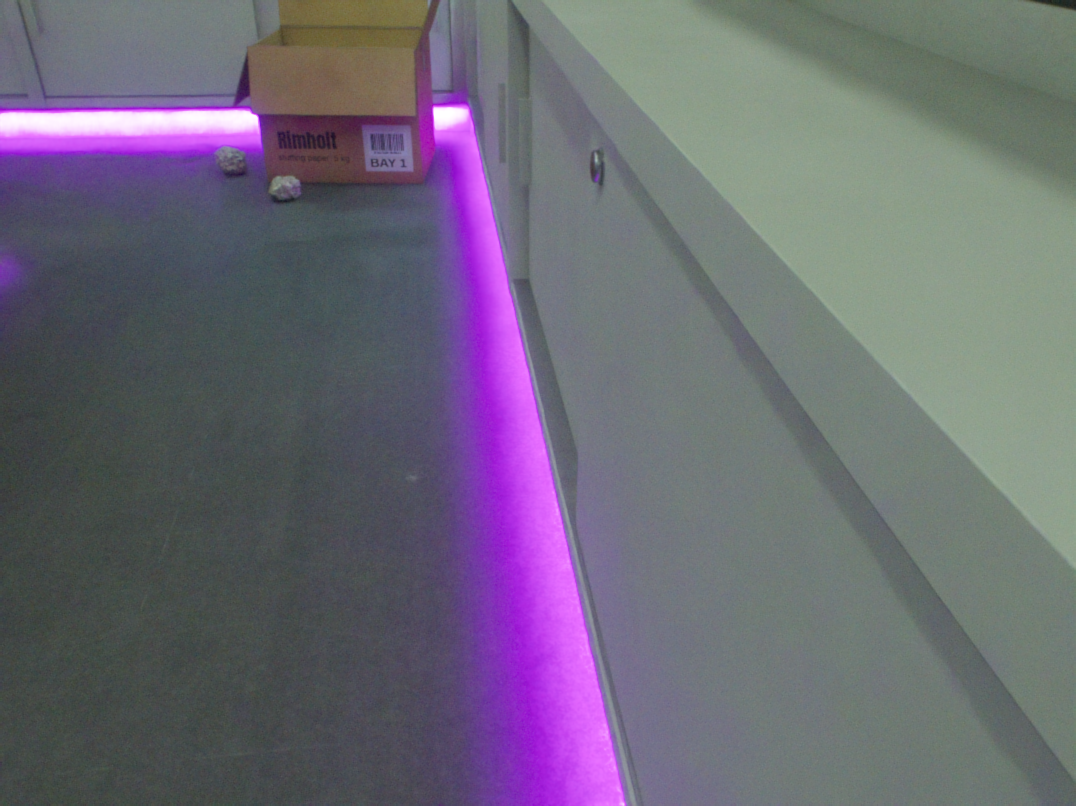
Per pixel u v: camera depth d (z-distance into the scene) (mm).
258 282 1570
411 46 2172
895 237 292
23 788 713
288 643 843
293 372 1292
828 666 273
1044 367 216
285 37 2164
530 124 1153
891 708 235
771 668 323
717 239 338
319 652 833
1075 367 216
